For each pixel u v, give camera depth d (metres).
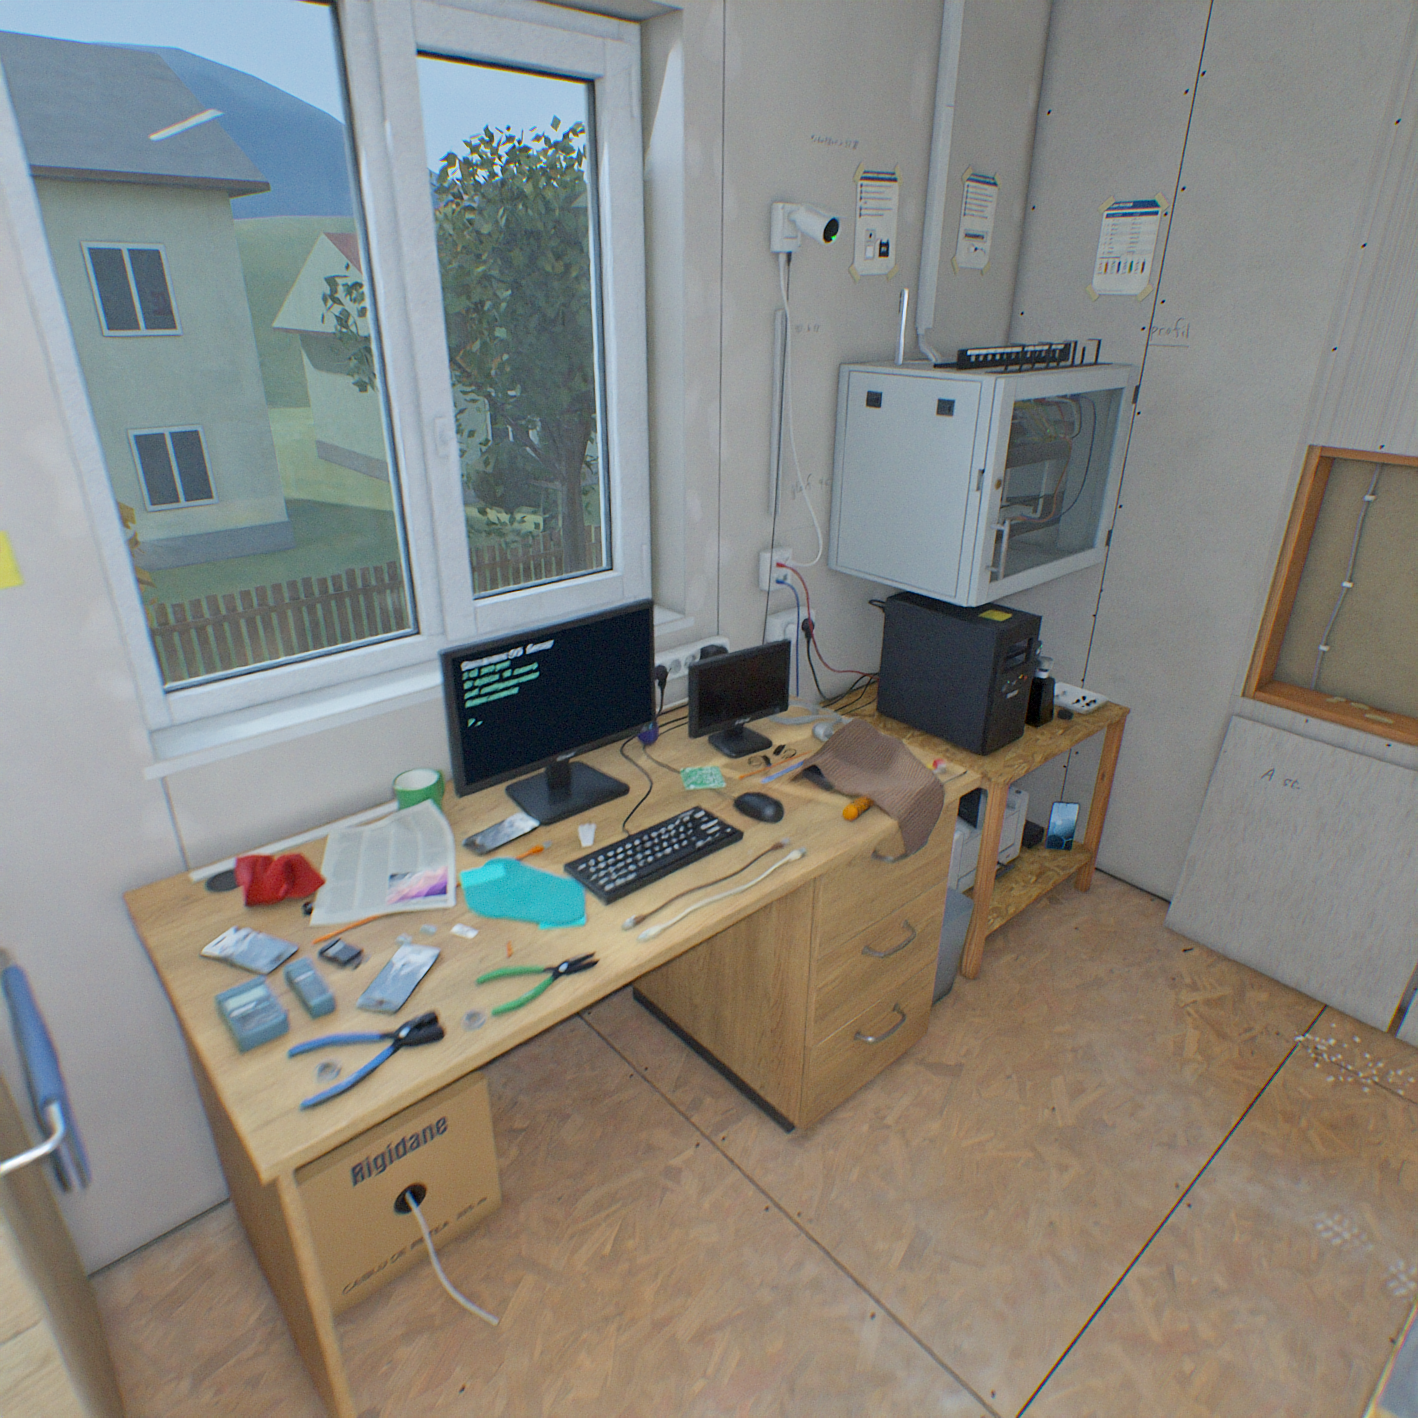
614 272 1.848
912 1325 1.608
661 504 2.093
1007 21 2.217
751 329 1.995
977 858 2.505
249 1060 1.168
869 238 2.139
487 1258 1.714
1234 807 2.448
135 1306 1.629
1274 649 2.392
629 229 1.840
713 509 2.087
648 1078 2.106
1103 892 2.768
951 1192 1.845
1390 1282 1.683
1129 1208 1.816
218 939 1.371
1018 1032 2.244
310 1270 1.168
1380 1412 0.764
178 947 1.366
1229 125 2.093
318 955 1.352
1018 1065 2.148
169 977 1.307
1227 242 2.158
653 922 1.427
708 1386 1.517
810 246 2.031
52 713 1.354
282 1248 1.274
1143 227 2.282
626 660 1.769
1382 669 2.273
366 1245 1.604
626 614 1.733
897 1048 2.081
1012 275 2.544
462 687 1.548
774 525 2.177
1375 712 2.272
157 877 1.529
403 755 1.761
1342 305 2.026
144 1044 1.604
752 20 1.759
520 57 1.598
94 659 1.368
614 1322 1.609
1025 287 2.548
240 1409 1.481
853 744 1.979
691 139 1.753
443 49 1.518
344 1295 1.607
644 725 1.856
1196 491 2.357
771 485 2.176
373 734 1.706
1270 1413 1.486
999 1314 1.626
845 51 1.927
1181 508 2.396
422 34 1.486
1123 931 2.600
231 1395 1.500
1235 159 2.102
